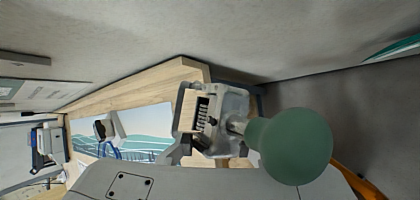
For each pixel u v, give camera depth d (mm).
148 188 92
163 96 410
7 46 155
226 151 135
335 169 101
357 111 863
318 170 65
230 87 136
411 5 193
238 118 124
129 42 214
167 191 91
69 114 833
